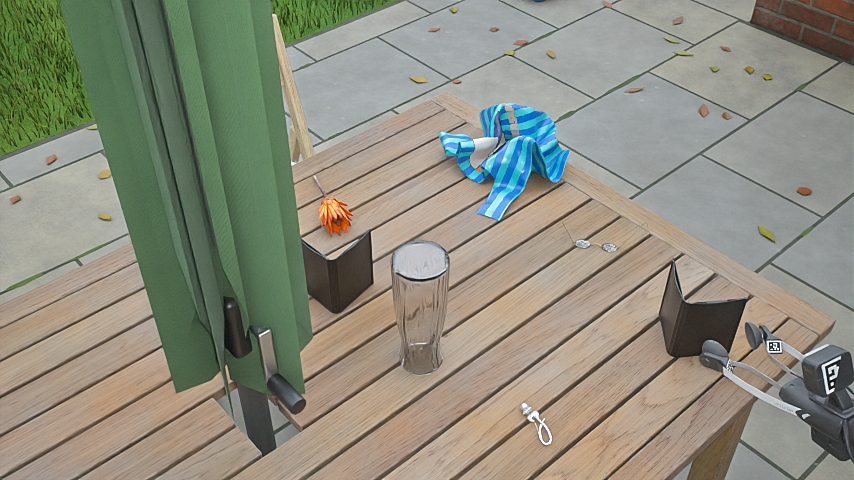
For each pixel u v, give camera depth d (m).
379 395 1.270
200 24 0.812
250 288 1.036
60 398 1.269
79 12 0.804
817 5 3.410
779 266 2.553
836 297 2.459
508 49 3.500
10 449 1.204
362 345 1.353
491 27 3.637
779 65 3.399
